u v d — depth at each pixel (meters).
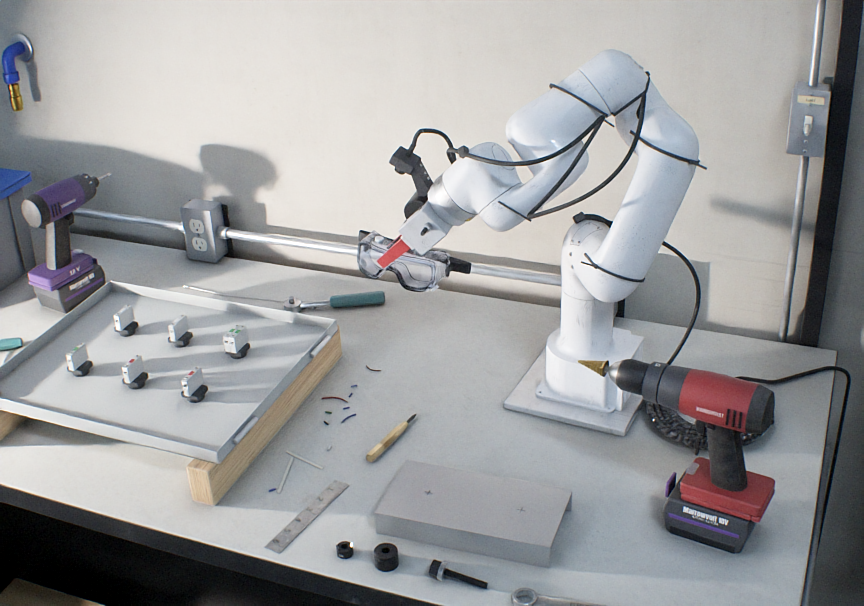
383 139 2.002
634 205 1.453
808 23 1.626
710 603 1.321
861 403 1.897
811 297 1.798
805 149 1.654
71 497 1.546
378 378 1.795
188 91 2.110
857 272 1.786
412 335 1.910
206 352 1.762
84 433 1.685
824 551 2.076
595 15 1.746
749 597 1.326
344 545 1.429
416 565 1.406
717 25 1.680
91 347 1.789
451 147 1.565
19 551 2.473
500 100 1.880
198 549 1.468
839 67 1.603
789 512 1.461
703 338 1.863
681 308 1.943
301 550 1.438
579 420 1.653
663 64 1.743
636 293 1.962
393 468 1.586
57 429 1.696
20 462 1.622
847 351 1.861
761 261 1.843
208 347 1.776
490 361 1.827
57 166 2.332
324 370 1.799
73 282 2.013
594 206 1.911
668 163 1.427
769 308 1.878
